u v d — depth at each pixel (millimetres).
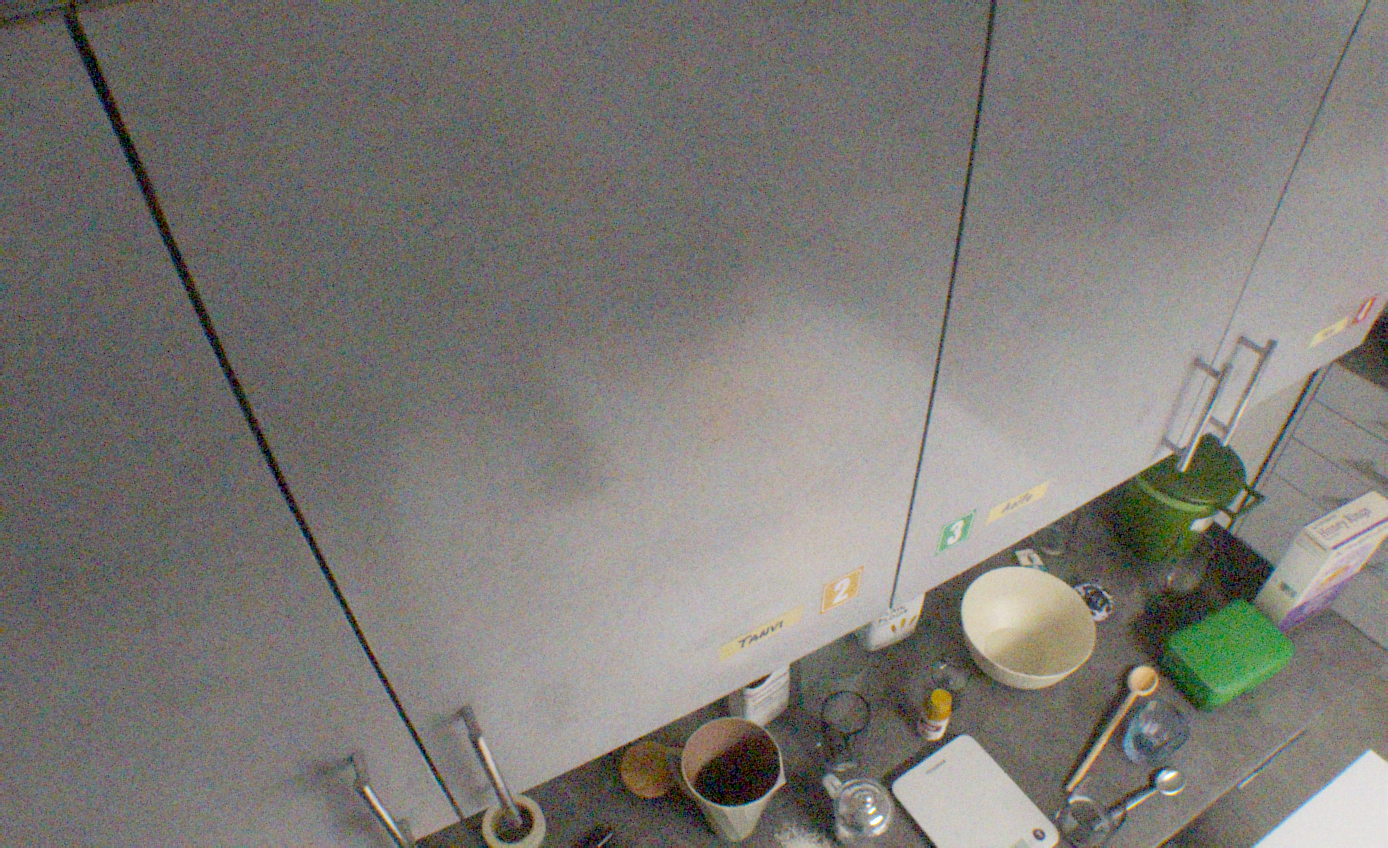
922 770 1280
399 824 723
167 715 528
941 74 522
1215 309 902
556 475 570
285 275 404
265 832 648
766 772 1185
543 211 452
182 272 390
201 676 523
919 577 913
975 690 1398
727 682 847
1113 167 662
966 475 832
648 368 553
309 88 359
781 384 622
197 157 353
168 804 577
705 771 1216
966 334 696
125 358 387
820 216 546
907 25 488
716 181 492
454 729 682
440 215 425
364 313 437
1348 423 2095
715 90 456
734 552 718
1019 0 515
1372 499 1306
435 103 391
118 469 417
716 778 1242
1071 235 687
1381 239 1034
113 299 369
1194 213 764
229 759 580
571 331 507
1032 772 1277
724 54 446
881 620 1409
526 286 474
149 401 405
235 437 440
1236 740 1280
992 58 534
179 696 524
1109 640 1448
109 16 306
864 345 641
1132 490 1538
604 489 599
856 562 827
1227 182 762
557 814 1281
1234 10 621
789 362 613
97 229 348
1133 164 673
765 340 588
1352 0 689
